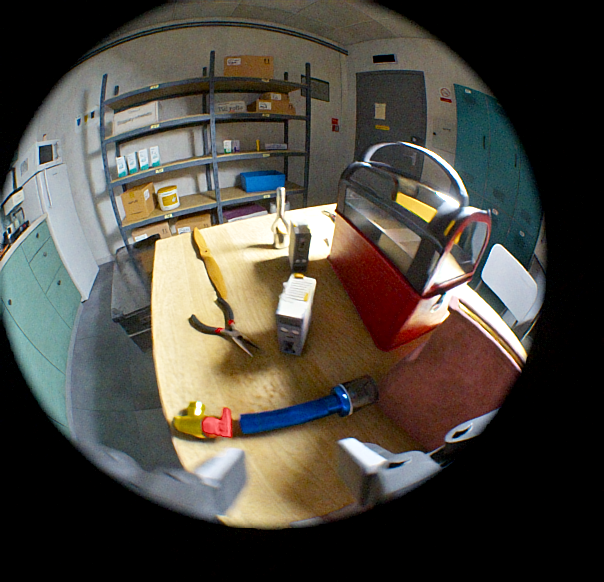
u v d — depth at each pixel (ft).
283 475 0.334
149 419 1.823
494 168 1.559
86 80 1.610
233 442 0.460
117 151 3.852
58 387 1.087
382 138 5.630
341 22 2.322
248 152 4.785
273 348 0.847
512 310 0.883
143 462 1.025
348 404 0.489
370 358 0.756
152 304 1.047
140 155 3.632
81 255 3.795
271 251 1.536
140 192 4.033
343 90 5.789
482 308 0.804
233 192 5.704
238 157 4.629
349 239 1.087
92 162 3.608
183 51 2.899
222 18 2.314
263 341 0.880
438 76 2.045
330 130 6.742
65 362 1.751
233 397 0.635
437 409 0.267
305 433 0.496
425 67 2.207
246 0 1.363
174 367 0.723
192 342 0.854
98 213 4.535
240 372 0.738
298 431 0.506
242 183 5.951
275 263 1.406
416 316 0.632
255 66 3.387
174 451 1.442
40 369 0.824
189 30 2.311
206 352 0.814
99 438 0.984
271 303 1.089
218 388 0.665
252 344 0.840
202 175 5.772
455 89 1.399
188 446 0.411
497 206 1.808
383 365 0.711
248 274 1.305
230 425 0.483
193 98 4.186
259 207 6.473
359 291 1.007
